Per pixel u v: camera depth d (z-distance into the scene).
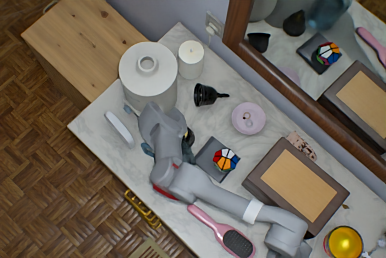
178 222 1.391
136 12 1.883
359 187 1.425
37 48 1.884
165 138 1.133
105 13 1.930
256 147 1.455
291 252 0.918
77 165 2.317
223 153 1.365
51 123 2.374
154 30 1.882
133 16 1.947
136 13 1.892
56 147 2.340
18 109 2.392
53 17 1.922
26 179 2.296
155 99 1.295
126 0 1.866
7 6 2.548
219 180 1.408
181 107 1.487
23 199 2.269
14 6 2.549
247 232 1.385
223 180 1.426
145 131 1.201
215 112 1.484
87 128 1.465
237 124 1.466
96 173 2.308
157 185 1.049
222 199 0.949
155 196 1.410
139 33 1.907
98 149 1.447
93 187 2.289
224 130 1.468
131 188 1.417
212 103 1.463
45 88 2.424
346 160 1.451
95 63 1.870
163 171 1.038
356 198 1.416
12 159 2.322
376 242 1.382
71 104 2.402
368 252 1.374
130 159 1.440
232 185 1.422
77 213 2.254
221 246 1.373
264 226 1.390
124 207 2.265
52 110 2.392
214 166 1.395
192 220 1.393
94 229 2.235
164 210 1.400
